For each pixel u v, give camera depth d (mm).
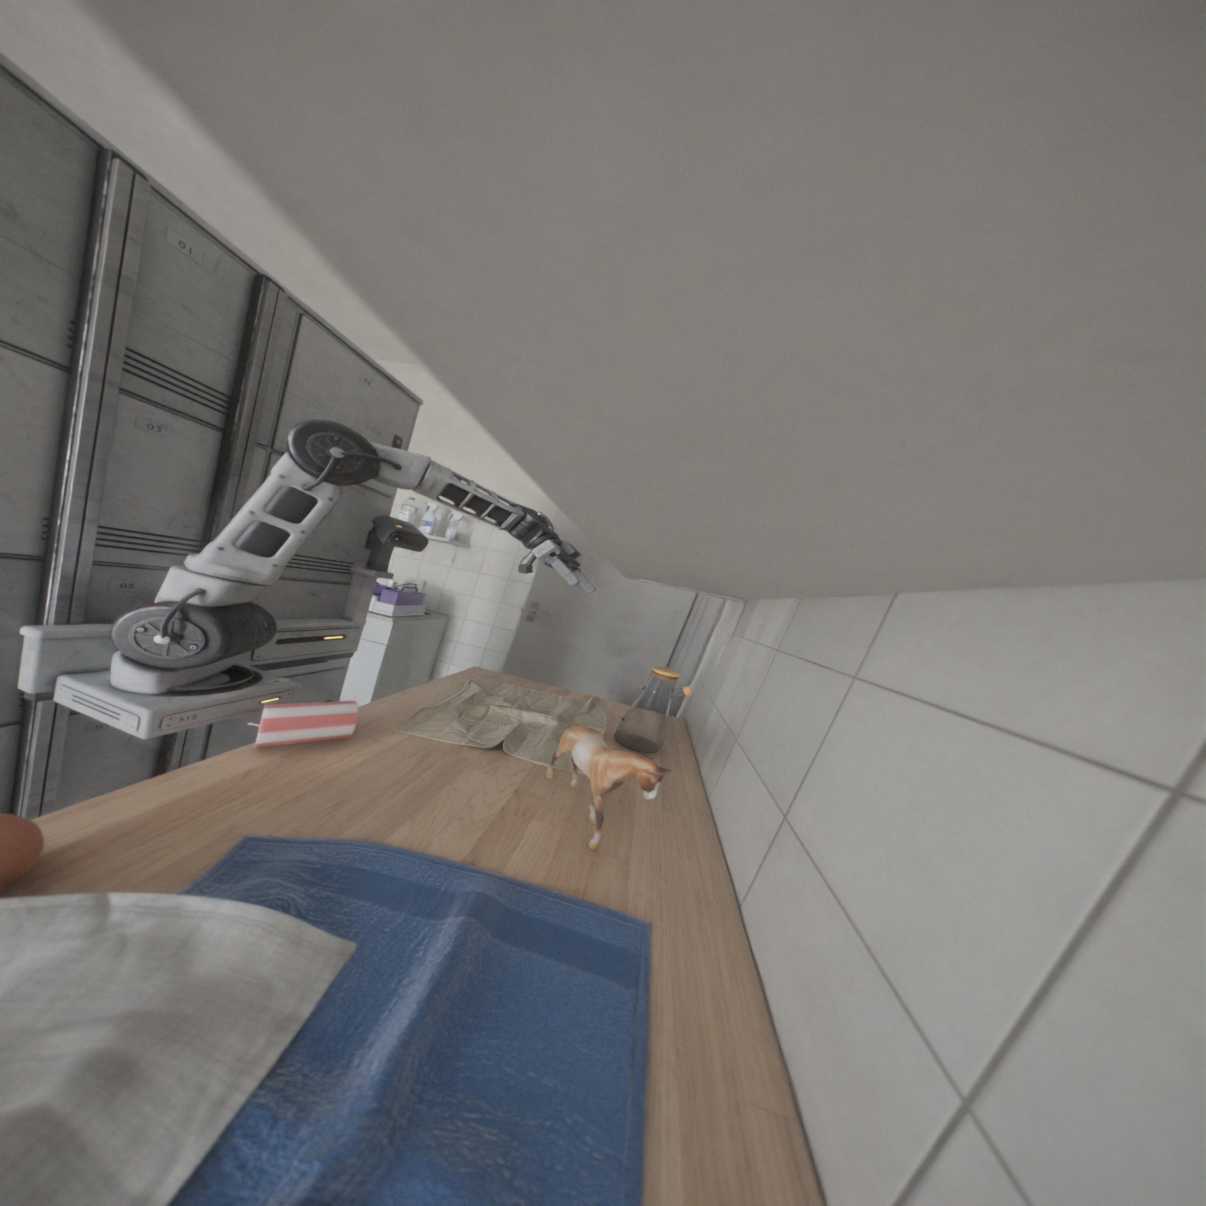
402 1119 172
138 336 434
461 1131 173
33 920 209
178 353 468
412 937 258
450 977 229
